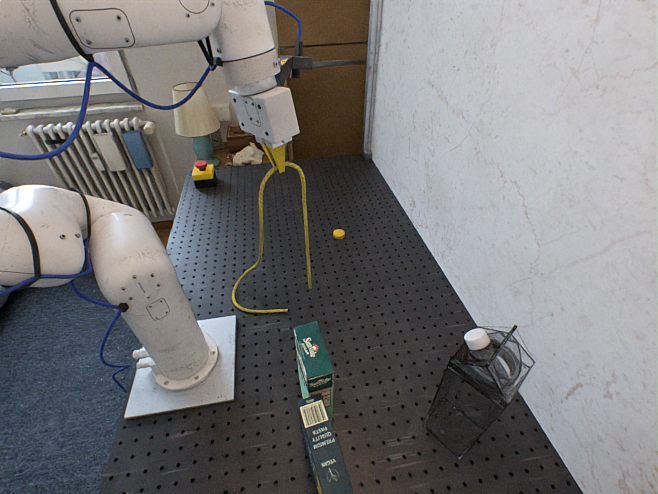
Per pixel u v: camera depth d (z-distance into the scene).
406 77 0.899
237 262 0.880
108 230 0.464
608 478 0.442
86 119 1.686
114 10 0.275
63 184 1.796
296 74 0.476
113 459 0.537
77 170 1.795
